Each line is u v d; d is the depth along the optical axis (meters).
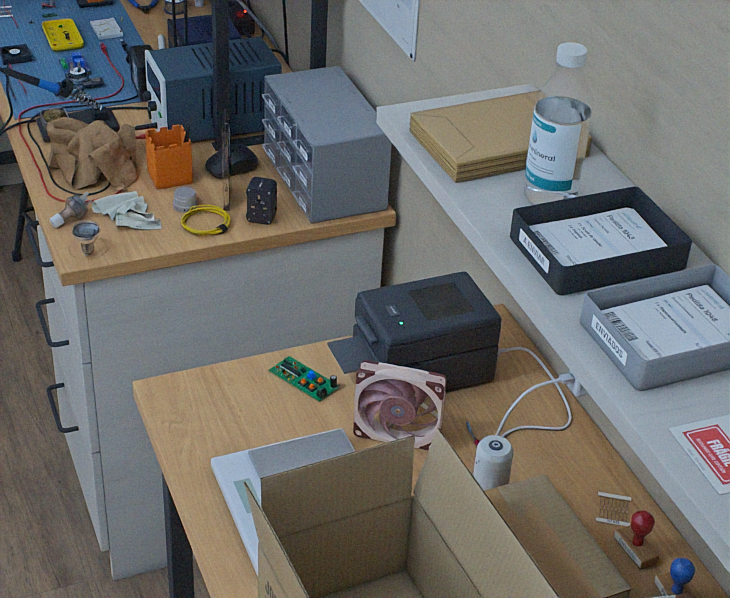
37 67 2.842
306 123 2.380
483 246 1.571
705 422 1.326
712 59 1.486
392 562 1.641
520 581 1.398
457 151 1.669
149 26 3.031
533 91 1.807
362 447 1.841
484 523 1.455
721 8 1.454
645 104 1.631
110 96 2.754
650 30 1.591
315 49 2.562
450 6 2.104
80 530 2.867
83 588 2.740
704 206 1.554
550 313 1.460
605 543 1.720
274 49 2.904
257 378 1.946
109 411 2.493
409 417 1.815
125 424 2.526
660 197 1.639
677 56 1.549
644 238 1.554
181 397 1.905
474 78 2.071
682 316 1.434
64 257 2.300
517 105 1.773
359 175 2.397
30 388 3.225
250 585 1.635
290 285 2.482
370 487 1.546
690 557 1.708
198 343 2.479
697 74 1.518
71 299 2.371
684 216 1.597
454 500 1.507
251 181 2.388
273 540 1.400
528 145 1.690
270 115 2.572
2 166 3.900
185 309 2.421
